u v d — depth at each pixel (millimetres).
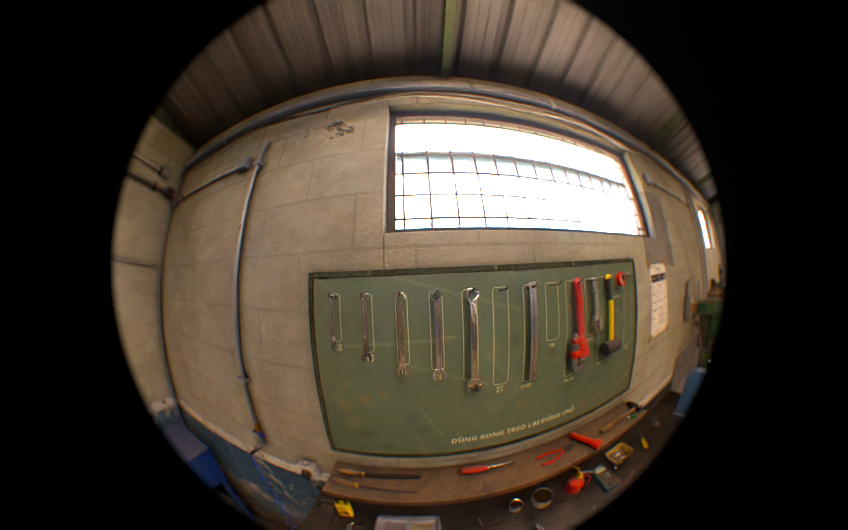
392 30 517
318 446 477
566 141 815
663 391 443
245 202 585
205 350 520
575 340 480
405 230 657
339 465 443
